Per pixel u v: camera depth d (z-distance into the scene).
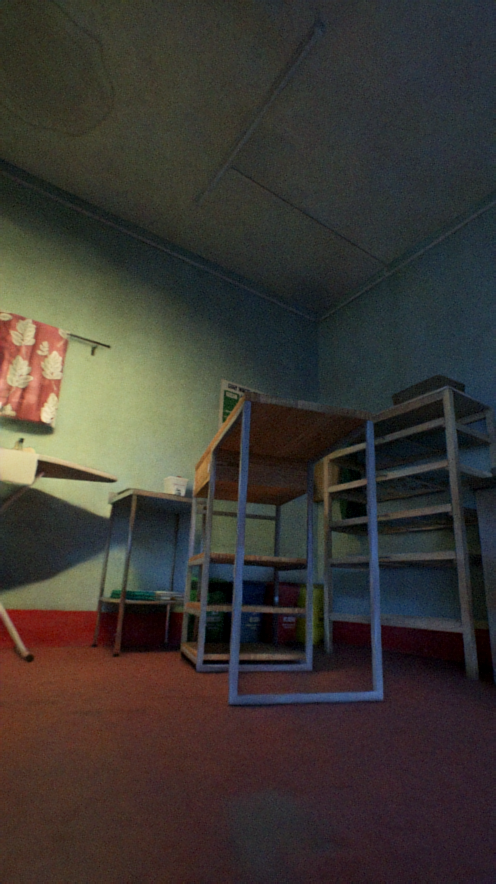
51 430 2.534
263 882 0.506
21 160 2.718
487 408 2.471
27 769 0.783
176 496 2.424
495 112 2.342
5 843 0.561
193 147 2.591
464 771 0.857
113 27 2.057
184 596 2.438
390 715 1.243
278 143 2.548
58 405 2.587
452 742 1.028
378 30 2.026
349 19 1.992
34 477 2.198
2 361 2.362
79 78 2.267
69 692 1.352
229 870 0.525
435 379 2.422
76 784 0.732
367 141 2.515
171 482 2.752
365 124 2.425
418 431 2.352
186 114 2.414
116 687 1.448
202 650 1.807
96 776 0.766
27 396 2.391
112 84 2.287
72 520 2.492
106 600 2.354
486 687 1.703
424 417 2.630
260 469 2.119
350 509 3.127
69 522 2.481
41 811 0.642
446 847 0.593
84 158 2.687
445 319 2.892
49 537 2.406
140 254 3.132
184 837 0.590
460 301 2.823
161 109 2.394
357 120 2.407
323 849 0.575
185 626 2.239
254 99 2.326
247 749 0.928
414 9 1.951
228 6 1.966
